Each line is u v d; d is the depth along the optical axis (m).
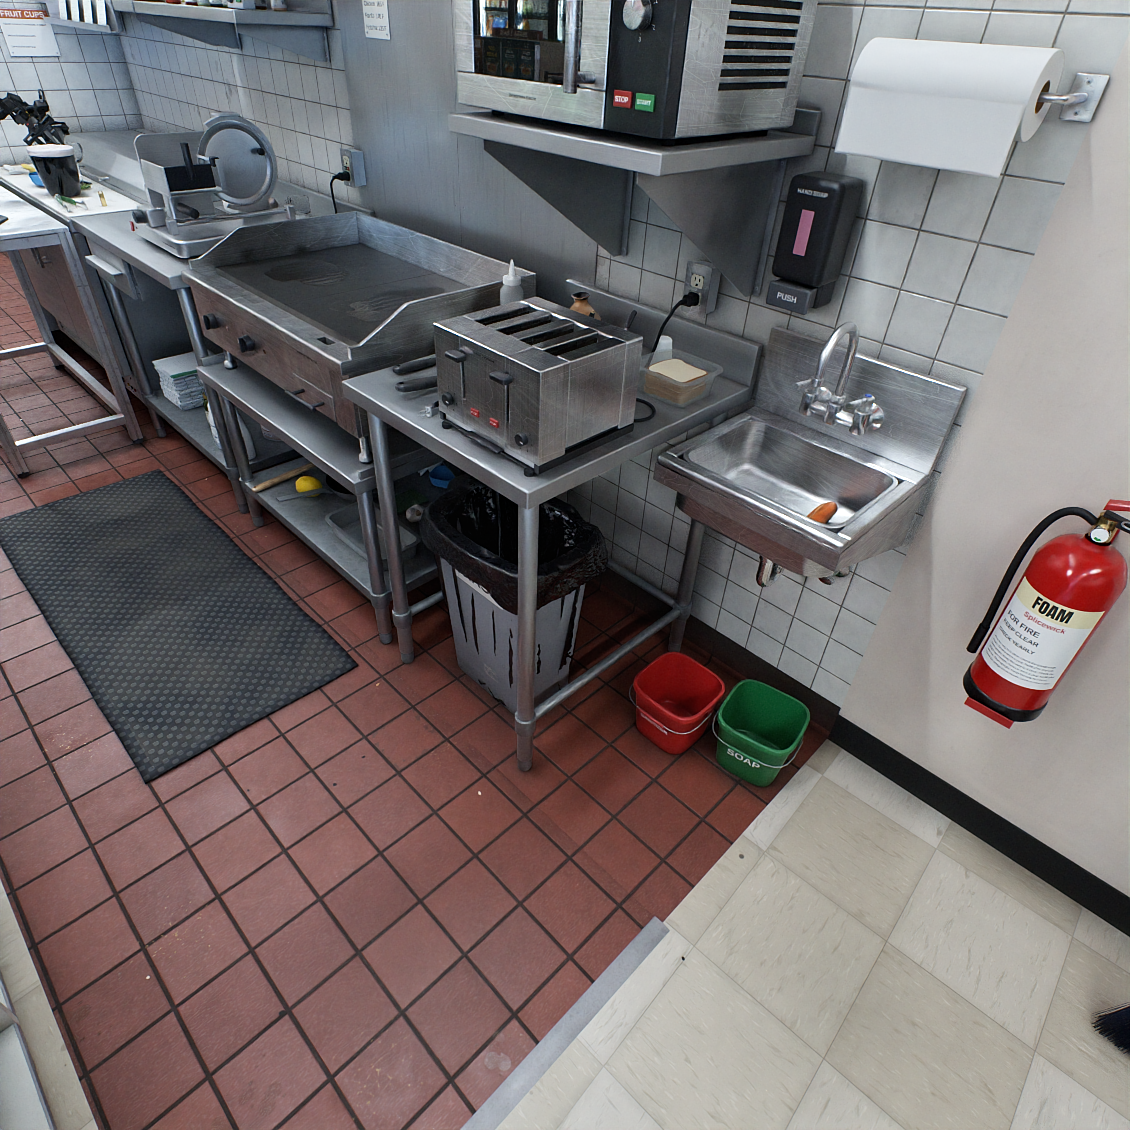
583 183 1.624
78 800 1.741
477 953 1.502
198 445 2.763
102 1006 1.392
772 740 1.969
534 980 1.466
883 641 1.745
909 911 1.618
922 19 1.189
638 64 1.081
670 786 1.852
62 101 3.376
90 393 3.483
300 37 2.267
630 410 1.419
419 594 2.409
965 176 1.236
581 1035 1.391
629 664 2.194
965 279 1.301
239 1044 1.352
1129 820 1.494
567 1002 1.436
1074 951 1.563
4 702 1.967
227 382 2.224
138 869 1.612
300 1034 1.370
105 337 2.839
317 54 2.324
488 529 1.975
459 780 1.836
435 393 1.584
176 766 1.827
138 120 3.614
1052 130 1.130
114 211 2.743
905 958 1.535
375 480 1.838
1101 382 1.219
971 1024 1.438
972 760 1.704
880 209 1.354
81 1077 1.300
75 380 3.590
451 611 1.995
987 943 1.569
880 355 1.466
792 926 1.578
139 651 2.132
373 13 2.103
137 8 2.472
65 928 1.504
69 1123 1.246
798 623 1.913
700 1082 1.338
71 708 1.962
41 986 1.415
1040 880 1.692
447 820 1.745
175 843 1.665
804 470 1.612
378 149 2.353
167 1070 1.314
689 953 1.522
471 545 1.701
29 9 3.154
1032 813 1.649
